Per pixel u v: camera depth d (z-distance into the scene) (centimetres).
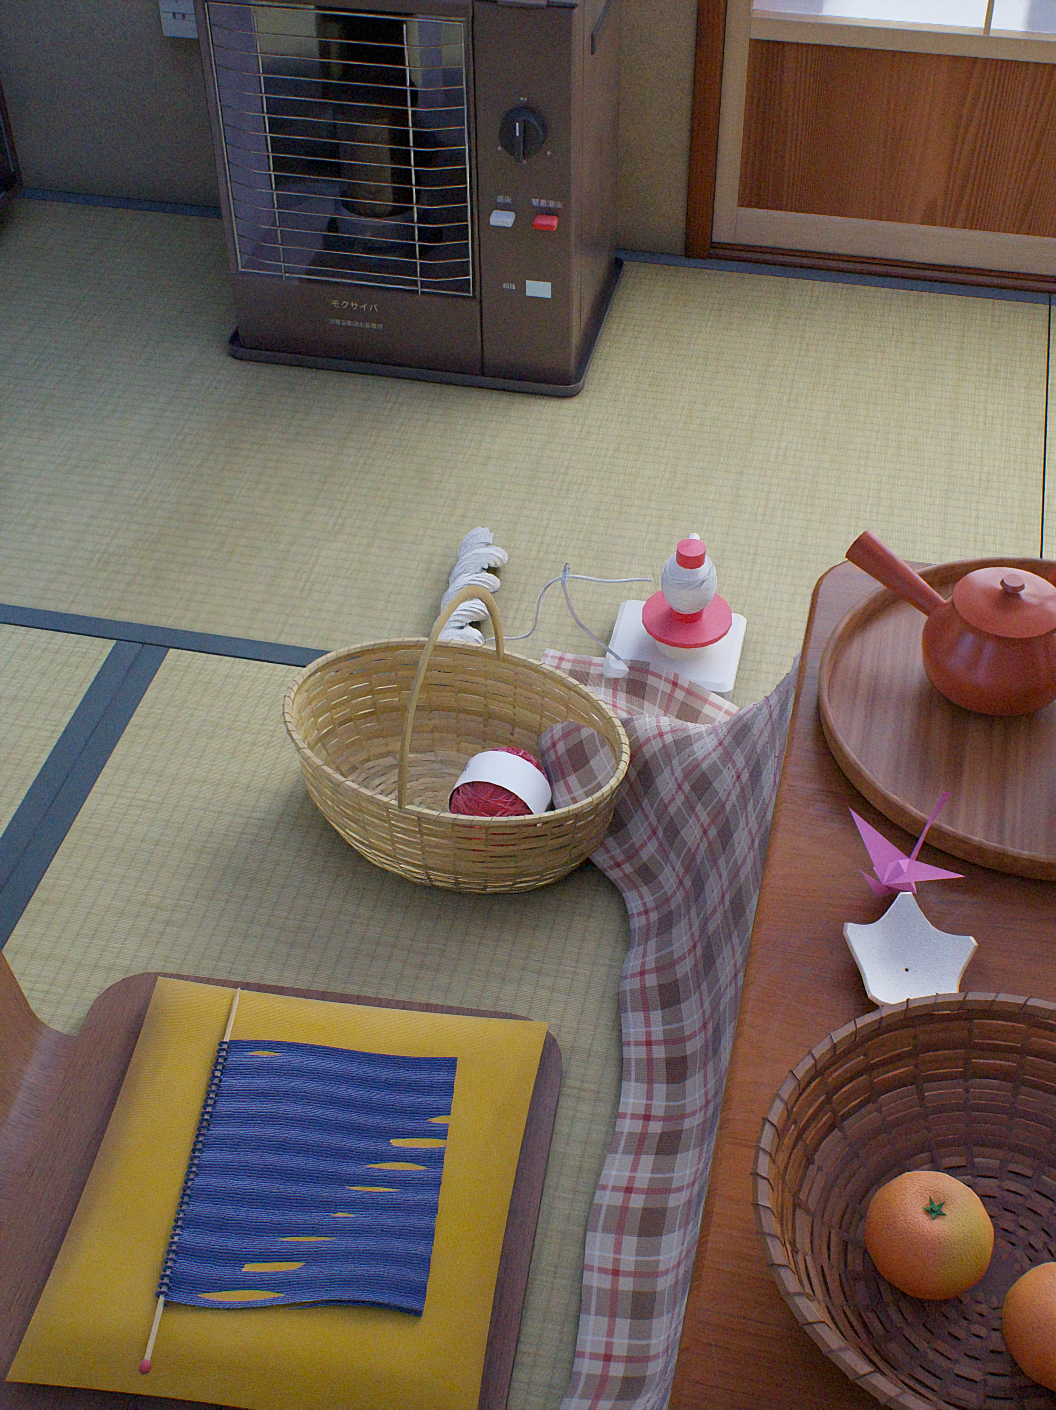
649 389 223.8
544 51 195.7
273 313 225.9
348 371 226.9
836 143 236.7
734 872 143.5
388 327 223.5
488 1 193.8
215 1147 138.6
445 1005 154.0
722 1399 89.1
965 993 97.6
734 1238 95.5
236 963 159.2
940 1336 91.2
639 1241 137.4
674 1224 137.0
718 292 240.3
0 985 145.3
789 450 214.2
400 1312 129.1
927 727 122.3
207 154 253.1
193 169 255.2
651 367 227.4
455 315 220.2
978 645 118.6
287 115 227.4
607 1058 151.5
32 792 174.6
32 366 228.9
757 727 143.9
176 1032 147.0
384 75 216.5
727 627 181.1
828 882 113.4
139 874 166.9
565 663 185.2
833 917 111.3
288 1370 126.3
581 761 166.8
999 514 204.8
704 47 226.9
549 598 194.9
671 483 209.7
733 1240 95.4
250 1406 126.4
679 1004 150.6
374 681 173.8
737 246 248.2
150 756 178.0
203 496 208.8
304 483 210.4
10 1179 142.0
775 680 185.1
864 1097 98.0
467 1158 138.2
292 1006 149.0
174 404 222.4
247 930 161.9
